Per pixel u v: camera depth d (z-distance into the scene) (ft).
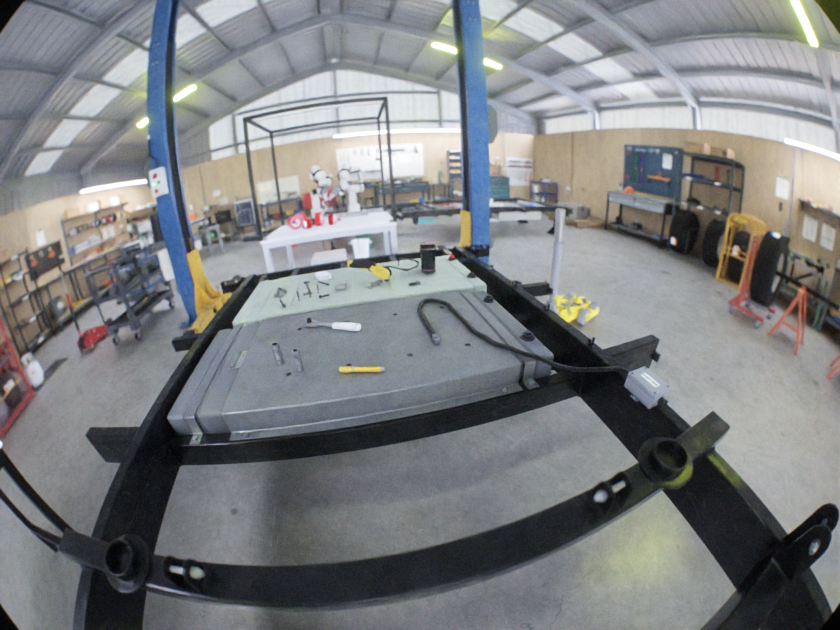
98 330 7.740
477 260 5.916
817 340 4.543
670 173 13.618
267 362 3.183
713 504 1.331
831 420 2.042
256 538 2.850
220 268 15.146
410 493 3.585
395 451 4.246
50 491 2.129
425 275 5.498
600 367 2.674
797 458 2.087
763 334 5.678
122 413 4.589
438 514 3.282
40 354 6.820
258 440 2.488
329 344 3.483
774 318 6.399
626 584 1.986
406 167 25.979
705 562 1.747
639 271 10.926
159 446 2.160
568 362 3.388
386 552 2.836
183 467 3.683
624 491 1.274
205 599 0.840
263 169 23.056
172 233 7.329
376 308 4.295
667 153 13.303
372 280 5.422
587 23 8.731
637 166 16.104
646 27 6.904
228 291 7.096
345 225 8.218
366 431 2.690
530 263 12.000
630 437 2.398
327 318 4.098
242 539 2.799
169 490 2.075
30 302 7.226
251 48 11.972
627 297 8.614
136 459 1.759
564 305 7.451
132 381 5.681
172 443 2.322
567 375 3.119
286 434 2.562
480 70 7.332
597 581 2.144
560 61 13.938
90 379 5.589
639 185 16.466
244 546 2.715
